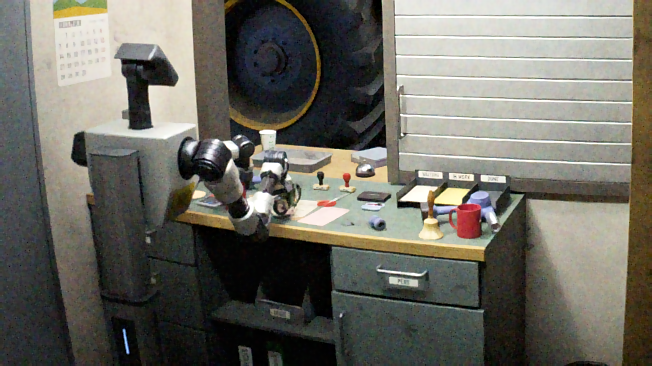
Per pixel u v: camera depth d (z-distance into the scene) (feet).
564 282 9.631
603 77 9.243
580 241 9.542
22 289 6.619
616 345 9.472
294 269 9.901
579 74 9.325
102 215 6.478
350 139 19.385
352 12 19.273
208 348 9.103
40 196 7.007
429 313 7.985
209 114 11.035
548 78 9.441
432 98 9.884
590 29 9.257
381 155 11.194
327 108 19.561
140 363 6.469
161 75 7.156
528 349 9.823
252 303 9.395
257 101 21.412
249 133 20.435
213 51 11.171
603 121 9.277
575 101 9.362
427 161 9.955
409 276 7.871
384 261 8.097
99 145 6.817
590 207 9.482
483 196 8.613
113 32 10.016
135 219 6.525
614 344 9.479
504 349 8.686
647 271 4.887
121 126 7.080
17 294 6.543
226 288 9.394
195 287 8.884
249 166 8.934
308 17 19.734
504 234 8.604
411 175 10.021
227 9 20.523
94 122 9.588
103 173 6.444
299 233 8.380
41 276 6.899
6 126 6.626
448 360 7.958
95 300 9.312
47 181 8.669
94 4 9.637
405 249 8.016
